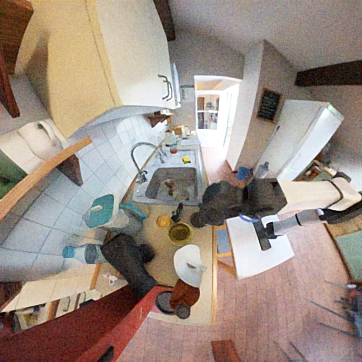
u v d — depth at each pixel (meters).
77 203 0.210
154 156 0.927
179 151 0.963
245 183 1.620
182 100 1.166
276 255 0.209
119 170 0.477
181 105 1.250
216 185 0.171
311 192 0.061
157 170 0.758
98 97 0.086
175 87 0.756
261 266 0.201
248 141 1.232
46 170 0.054
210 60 0.524
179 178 0.833
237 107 1.152
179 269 0.188
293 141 0.600
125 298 0.088
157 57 0.145
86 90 0.065
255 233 0.329
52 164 0.063
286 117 0.579
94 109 0.104
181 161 0.798
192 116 1.412
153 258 0.280
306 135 0.399
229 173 1.885
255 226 0.348
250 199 0.136
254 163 1.583
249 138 1.183
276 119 0.766
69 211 0.171
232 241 0.330
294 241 0.588
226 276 0.588
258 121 0.906
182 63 0.609
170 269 0.244
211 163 2.215
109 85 0.074
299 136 0.493
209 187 0.197
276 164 0.991
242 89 0.799
